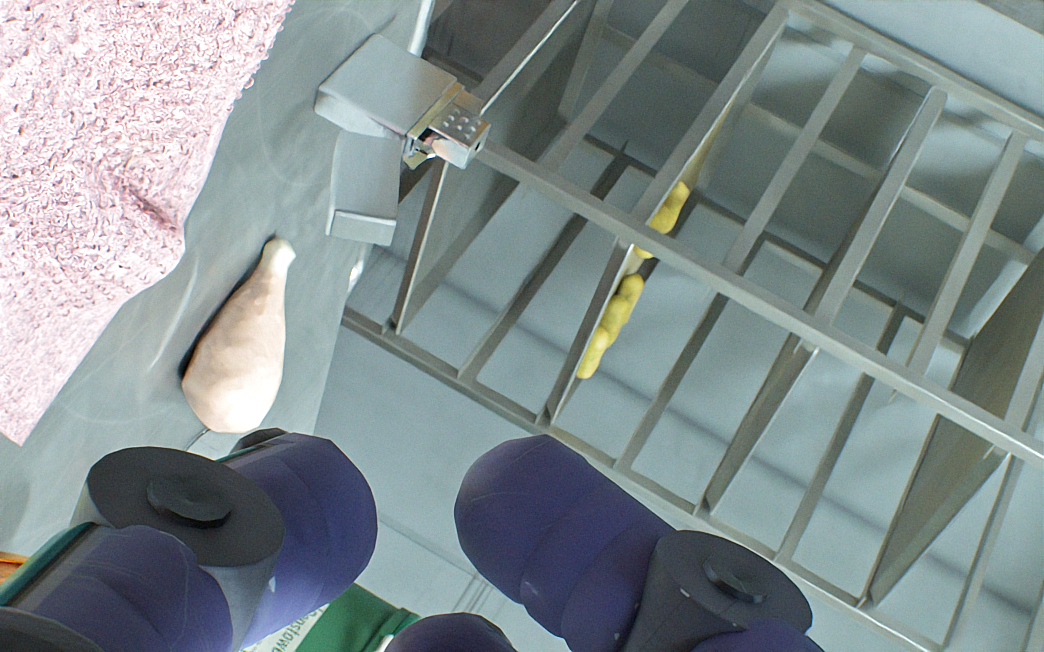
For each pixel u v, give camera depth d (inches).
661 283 126.33
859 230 90.06
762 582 3.80
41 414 17.31
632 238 84.80
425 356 100.66
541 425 99.41
